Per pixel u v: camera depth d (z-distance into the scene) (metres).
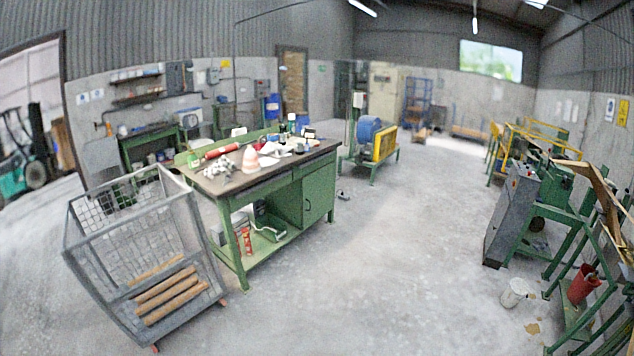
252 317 1.278
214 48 3.608
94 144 2.221
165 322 0.972
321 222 2.286
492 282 1.419
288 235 1.805
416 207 2.534
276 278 1.610
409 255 1.828
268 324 1.241
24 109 3.263
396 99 5.877
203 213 2.343
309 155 1.619
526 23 3.318
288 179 1.546
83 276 0.542
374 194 2.818
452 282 1.500
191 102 3.552
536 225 1.570
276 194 1.904
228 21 3.602
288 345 1.112
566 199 1.117
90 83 1.975
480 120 5.685
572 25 1.634
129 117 2.696
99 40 1.877
